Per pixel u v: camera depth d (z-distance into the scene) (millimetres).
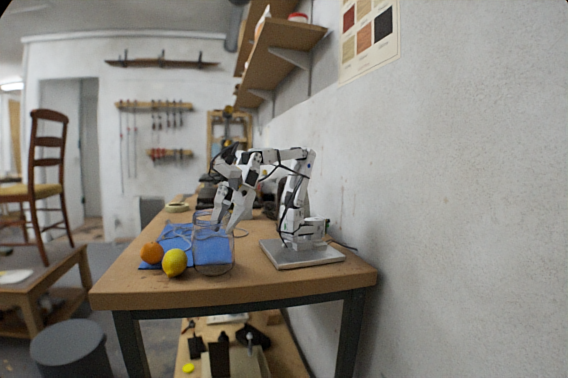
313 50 963
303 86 1090
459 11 336
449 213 395
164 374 1118
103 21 2234
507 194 296
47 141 1193
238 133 3109
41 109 1095
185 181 3028
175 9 2211
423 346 436
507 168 295
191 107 2798
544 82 233
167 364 1188
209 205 1110
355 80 673
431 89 419
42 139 1148
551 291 231
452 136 384
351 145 709
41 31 2124
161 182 2950
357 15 635
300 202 597
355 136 687
